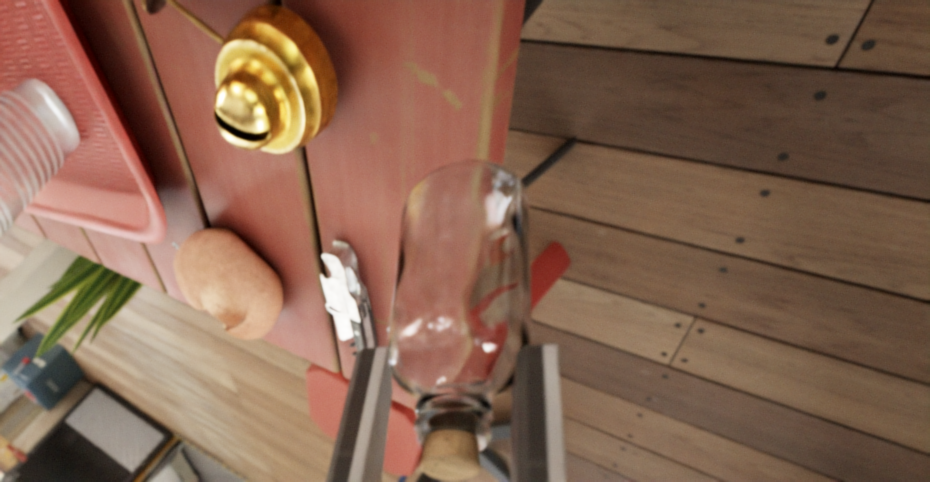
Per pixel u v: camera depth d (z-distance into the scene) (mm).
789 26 690
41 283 1647
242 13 269
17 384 4753
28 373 4542
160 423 4429
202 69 312
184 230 454
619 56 821
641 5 764
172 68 326
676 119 833
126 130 385
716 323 1023
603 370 1263
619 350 1200
